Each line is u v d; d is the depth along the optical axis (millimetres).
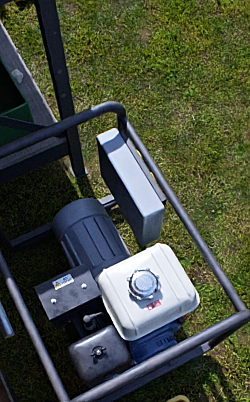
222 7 1654
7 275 881
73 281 928
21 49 1615
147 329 942
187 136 1496
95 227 1111
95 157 1472
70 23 1652
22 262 1352
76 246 1111
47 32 898
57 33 912
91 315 926
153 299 910
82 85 1555
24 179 1447
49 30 896
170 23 1651
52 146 1258
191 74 1577
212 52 1594
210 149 1480
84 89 1547
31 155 1248
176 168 1453
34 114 1275
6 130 1187
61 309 909
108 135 1001
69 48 1607
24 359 1264
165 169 1457
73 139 1259
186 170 1447
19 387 1240
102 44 1621
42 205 1417
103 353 883
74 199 1419
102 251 1088
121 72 1581
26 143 917
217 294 1323
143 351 1018
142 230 1011
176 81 1555
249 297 1318
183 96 1547
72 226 1117
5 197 1426
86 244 1097
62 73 1016
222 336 1044
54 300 911
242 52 1607
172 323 1023
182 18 1640
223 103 1537
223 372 1240
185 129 1502
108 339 890
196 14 1652
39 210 1412
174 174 1444
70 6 1679
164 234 1384
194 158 1459
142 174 970
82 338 906
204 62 1593
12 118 1094
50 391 1237
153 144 1487
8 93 1289
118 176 980
